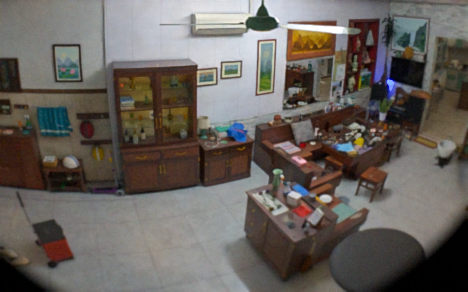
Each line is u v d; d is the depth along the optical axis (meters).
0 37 3.135
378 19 5.732
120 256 2.230
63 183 3.333
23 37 3.276
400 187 3.212
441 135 4.475
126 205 3.247
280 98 4.827
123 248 2.377
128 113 3.861
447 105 5.988
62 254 1.888
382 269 1.249
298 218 2.163
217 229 2.899
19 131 3.123
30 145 3.062
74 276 1.721
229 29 4.182
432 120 5.317
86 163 3.655
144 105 3.760
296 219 2.152
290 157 3.431
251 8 4.448
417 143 4.444
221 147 3.900
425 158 3.813
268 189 2.712
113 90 3.782
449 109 5.692
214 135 4.285
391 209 2.763
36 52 3.358
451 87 7.032
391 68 5.692
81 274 1.785
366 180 3.201
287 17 4.764
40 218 2.507
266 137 4.512
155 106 3.649
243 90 4.539
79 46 3.576
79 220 2.712
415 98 4.669
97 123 3.716
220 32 4.183
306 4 4.904
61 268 1.775
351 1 5.351
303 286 1.797
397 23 5.649
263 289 1.835
